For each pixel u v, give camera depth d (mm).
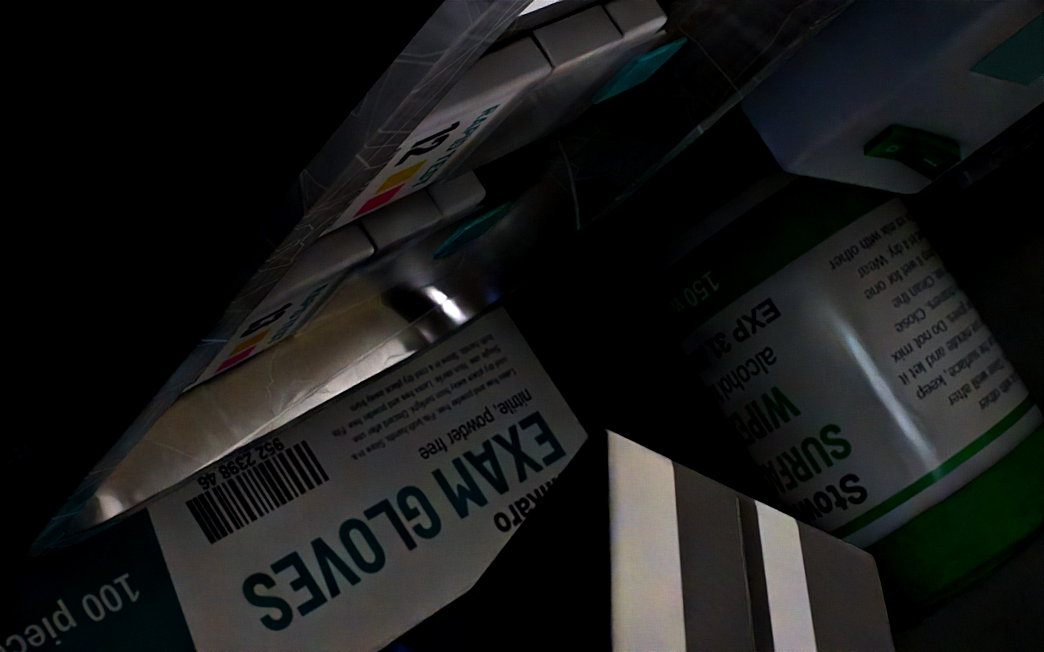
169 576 477
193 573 482
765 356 688
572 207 367
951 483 672
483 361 579
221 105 236
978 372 685
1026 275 815
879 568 684
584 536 72
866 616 74
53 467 312
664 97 337
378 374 385
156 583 473
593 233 579
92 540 468
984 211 795
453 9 183
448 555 535
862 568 77
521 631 74
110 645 457
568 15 284
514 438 572
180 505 489
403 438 546
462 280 392
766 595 72
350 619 505
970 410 677
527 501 563
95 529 342
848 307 678
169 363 251
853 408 677
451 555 536
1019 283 819
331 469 525
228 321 242
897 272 686
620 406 995
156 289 265
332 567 509
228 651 477
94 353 288
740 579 72
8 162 206
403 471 540
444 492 545
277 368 371
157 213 263
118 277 282
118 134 221
